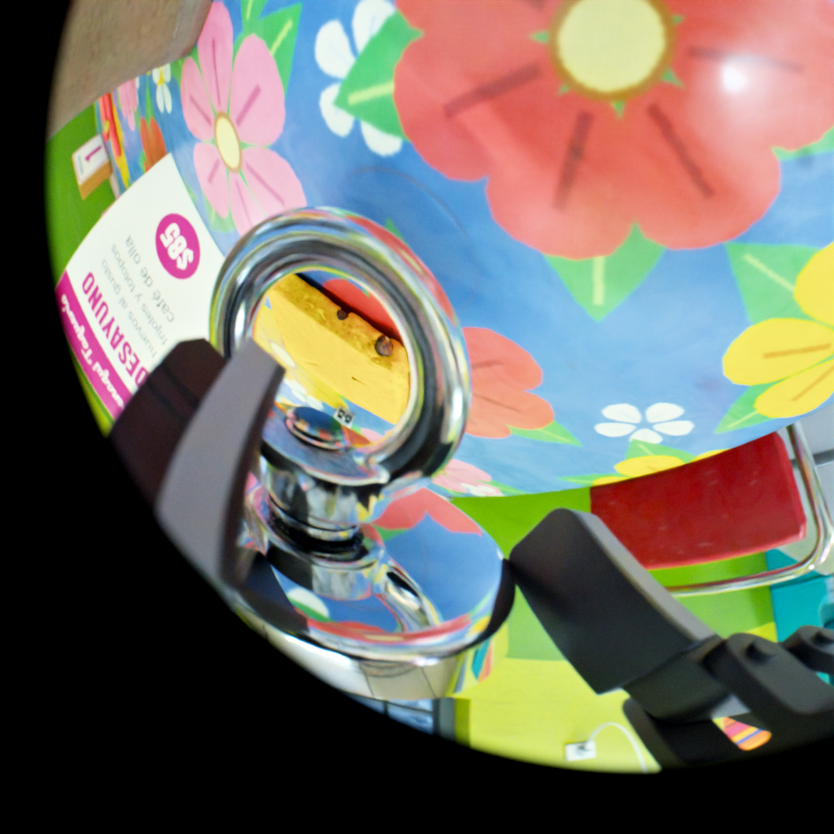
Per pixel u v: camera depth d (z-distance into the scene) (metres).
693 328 0.127
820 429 0.551
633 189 0.104
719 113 0.095
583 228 0.109
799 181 0.103
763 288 0.120
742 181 0.103
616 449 0.172
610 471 0.188
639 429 0.161
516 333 0.129
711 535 0.324
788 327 0.129
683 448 0.172
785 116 0.095
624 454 0.175
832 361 0.141
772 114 0.095
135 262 0.052
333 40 0.083
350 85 0.089
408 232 0.111
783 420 0.163
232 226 0.113
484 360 0.138
